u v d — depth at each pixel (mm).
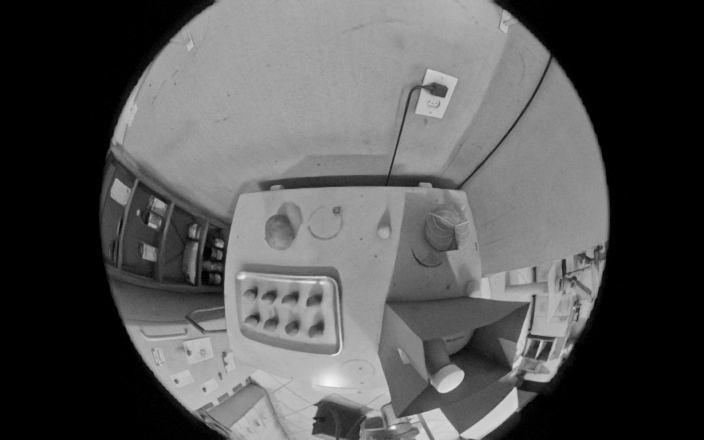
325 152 416
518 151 213
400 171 501
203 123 212
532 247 185
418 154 413
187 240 707
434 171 485
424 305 262
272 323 266
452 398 62
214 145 302
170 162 266
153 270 274
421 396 91
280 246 307
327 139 368
